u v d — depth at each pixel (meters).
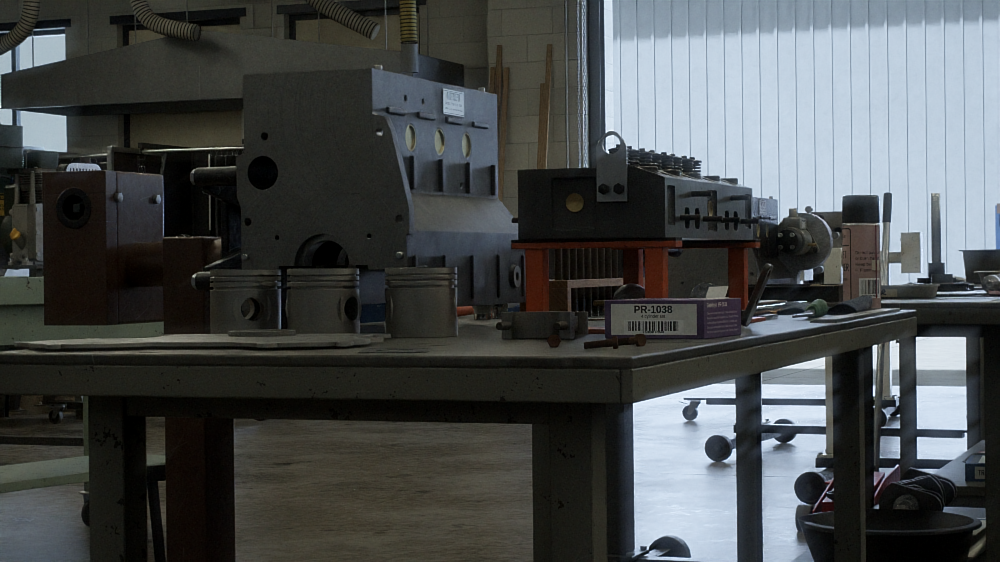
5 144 6.379
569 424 2.014
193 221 16.175
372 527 7.028
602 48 14.986
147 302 3.046
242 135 16.083
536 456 3.569
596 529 2.019
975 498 5.994
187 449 2.939
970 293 4.563
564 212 2.533
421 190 2.775
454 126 2.892
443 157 2.852
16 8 16.834
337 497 7.947
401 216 2.626
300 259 2.674
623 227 2.501
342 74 2.637
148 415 2.192
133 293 3.009
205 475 2.930
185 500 2.941
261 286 2.510
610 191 2.501
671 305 2.301
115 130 16.503
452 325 2.445
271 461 9.441
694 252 5.037
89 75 15.427
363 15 15.790
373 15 15.759
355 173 2.632
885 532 4.220
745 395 4.270
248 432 11.102
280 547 6.557
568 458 2.014
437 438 10.576
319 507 7.627
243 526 7.097
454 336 2.451
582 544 2.010
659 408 12.538
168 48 15.177
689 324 2.291
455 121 2.885
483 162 3.000
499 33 15.019
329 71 2.644
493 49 15.037
